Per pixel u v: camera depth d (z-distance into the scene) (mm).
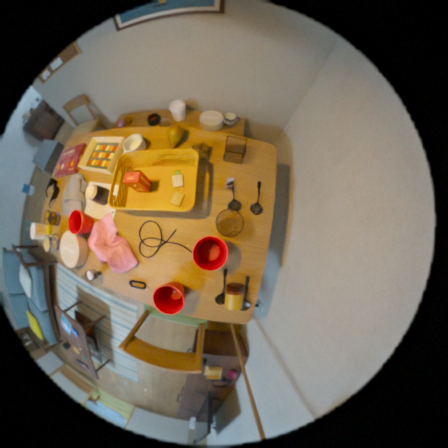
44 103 737
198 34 323
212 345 797
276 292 718
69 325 668
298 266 586
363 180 271
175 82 702
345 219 351
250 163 557
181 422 670
